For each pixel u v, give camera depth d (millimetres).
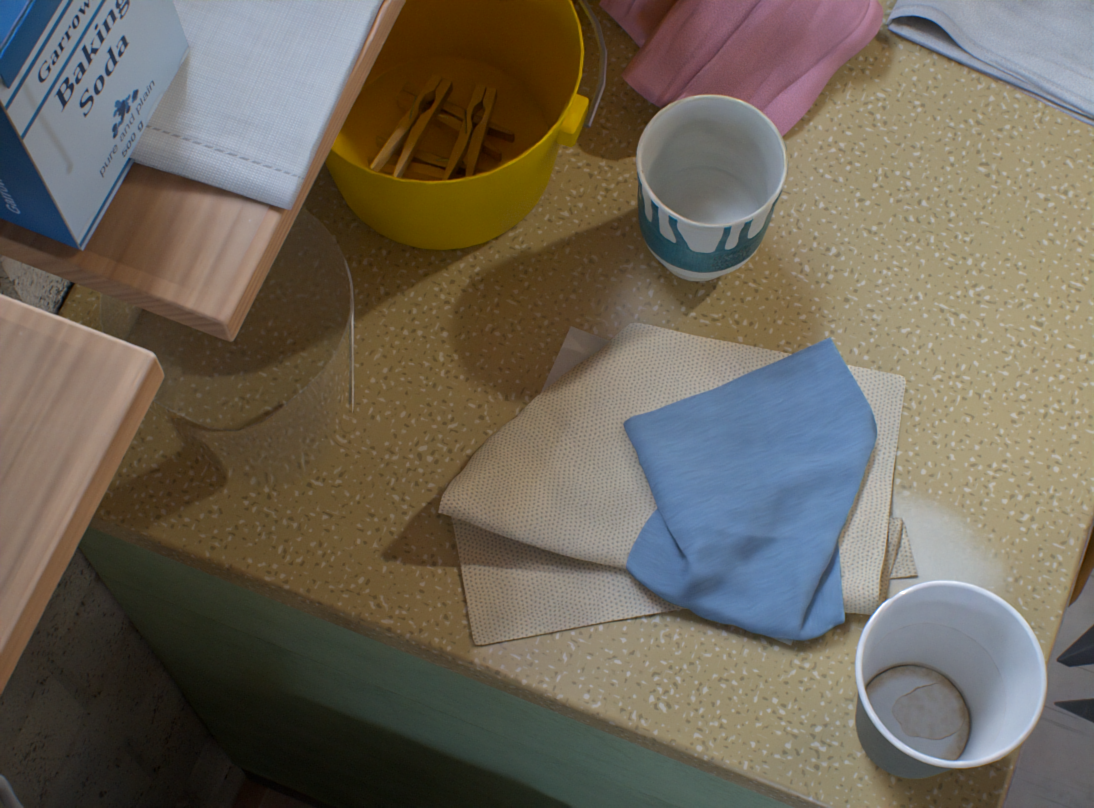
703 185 1127
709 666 1040
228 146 785
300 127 791
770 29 1125
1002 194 1145
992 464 1083
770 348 1108
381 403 1095
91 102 731
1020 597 1055
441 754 1351
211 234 777
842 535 1057
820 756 1023
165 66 782
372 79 1168
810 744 1025
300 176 784
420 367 1103
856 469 1067
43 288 1019
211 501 1073
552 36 1103
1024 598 1055
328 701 1338
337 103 800
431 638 1045
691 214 1126
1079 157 1155
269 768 1742
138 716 1481
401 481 1078
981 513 1073
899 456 1085
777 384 1096
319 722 1427
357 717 1350
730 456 1079
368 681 1224
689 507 1050
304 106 794
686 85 1124
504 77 1170
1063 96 1163
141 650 1422
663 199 1123
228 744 1708
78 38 701
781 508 1055
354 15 812
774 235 1135
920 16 1185
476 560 1060
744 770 1021
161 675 1494
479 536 1065
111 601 1313
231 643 1287
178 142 784
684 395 1095
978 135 1160
